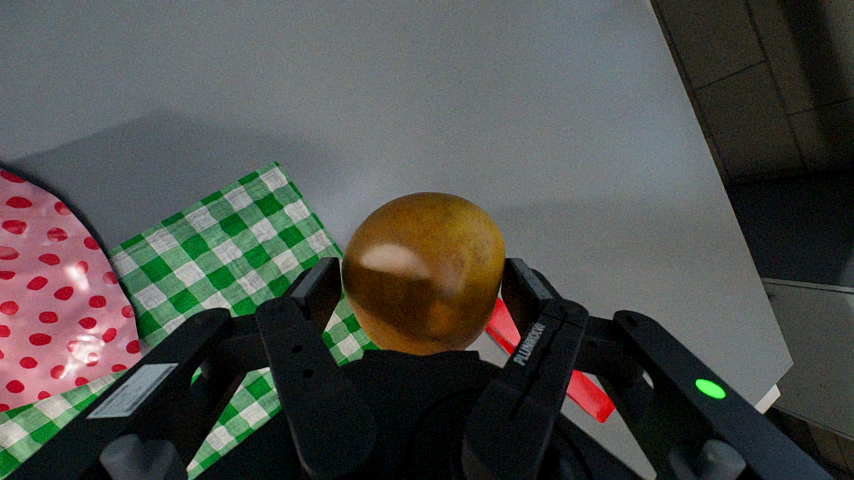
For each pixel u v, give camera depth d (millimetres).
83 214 238
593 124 359
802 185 928
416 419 56
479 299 110
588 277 367
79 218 237
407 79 299
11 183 205
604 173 366
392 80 296
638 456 402
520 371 60
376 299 122
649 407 70
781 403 907
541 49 336
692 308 415
